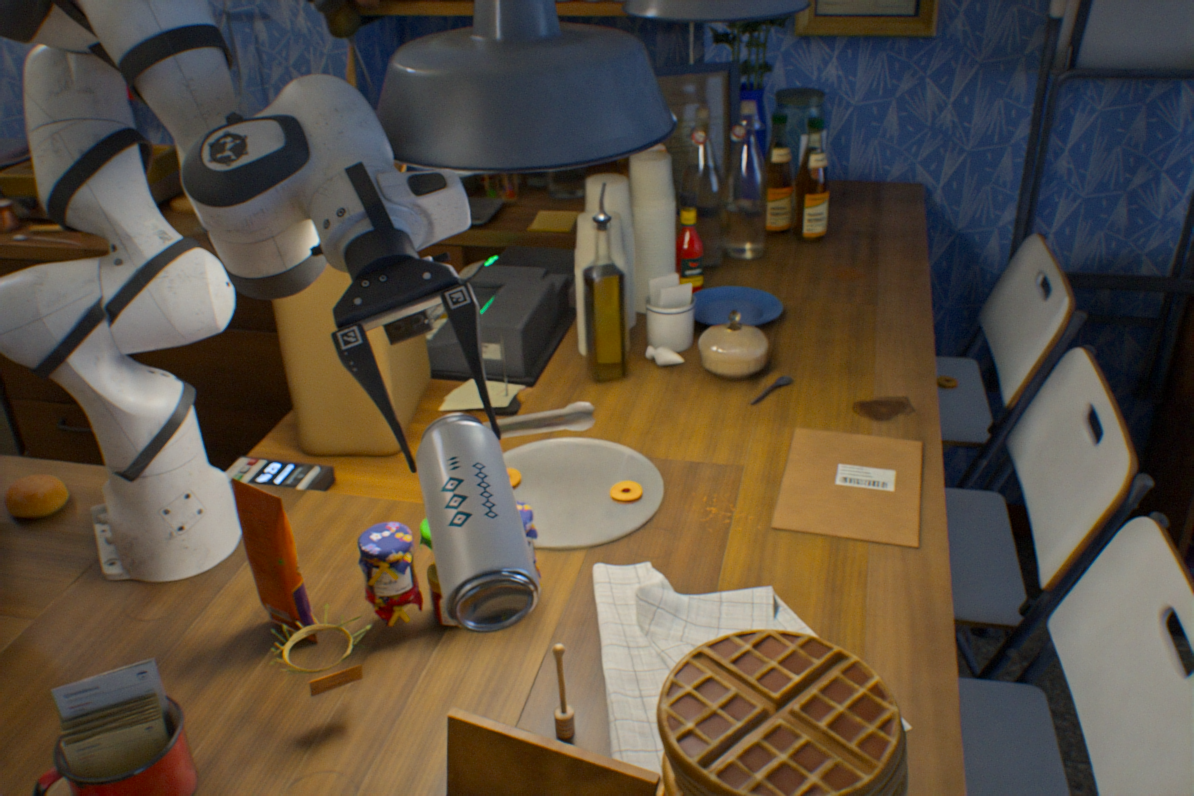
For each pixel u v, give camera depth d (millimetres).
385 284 874
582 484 1442
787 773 723
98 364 1164
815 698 782
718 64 2247
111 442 1212
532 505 1402
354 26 2558
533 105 940
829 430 1543
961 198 2518
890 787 736
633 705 1074
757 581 1249
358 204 877
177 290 1154
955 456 2849
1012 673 2468
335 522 1384
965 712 1386
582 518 1372
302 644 1181
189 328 1175
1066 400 1647
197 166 890
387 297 869
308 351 1597
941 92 2415
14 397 2814
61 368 1151
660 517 1368
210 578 1290
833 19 2380
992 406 2754
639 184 1816
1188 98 2302
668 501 1399
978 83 2388
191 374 2631
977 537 1711
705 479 1442
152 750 960
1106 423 1496
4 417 2850
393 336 954
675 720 767
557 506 1398
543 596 1238
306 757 1038
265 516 1099
